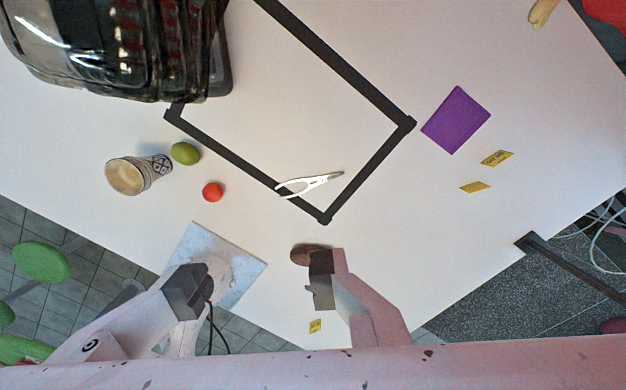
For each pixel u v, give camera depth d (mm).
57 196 659
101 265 1794
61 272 1232
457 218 624
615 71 465
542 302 1724
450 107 504
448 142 536
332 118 531
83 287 1911
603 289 470
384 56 475
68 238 1696
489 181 575
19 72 524
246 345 2129
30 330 2202
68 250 1340
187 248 702
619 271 1571
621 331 1679
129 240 714
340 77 495
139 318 75
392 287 740
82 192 649
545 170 557
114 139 579
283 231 670
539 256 1553
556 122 511
